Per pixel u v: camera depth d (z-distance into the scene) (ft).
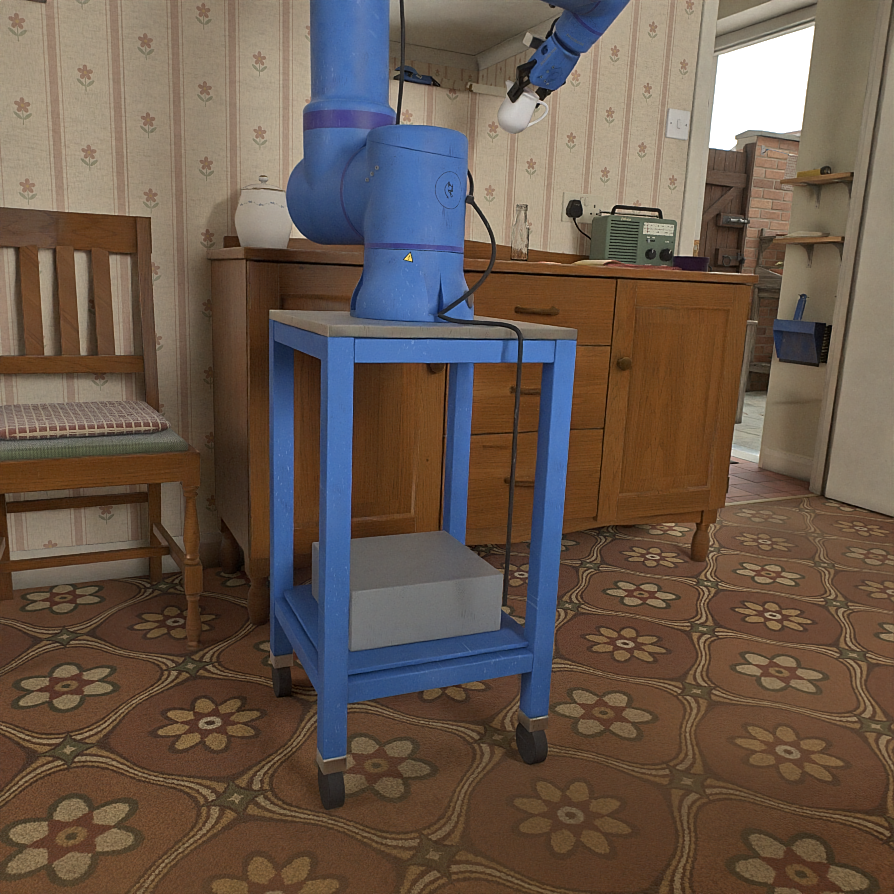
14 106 5.884
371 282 4.047
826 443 10.584
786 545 8.528
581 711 5.035
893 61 9.362
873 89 9.723
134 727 4.652
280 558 4.825
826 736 4.869
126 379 6.600
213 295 6.572
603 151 8.061
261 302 5.455
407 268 3.977
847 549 8.481
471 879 3.584
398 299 3.957
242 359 5.677
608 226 7.497
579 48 5.842
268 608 6.050
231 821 3.894
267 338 5.523
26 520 6.499
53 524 6.592
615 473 7.066
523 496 6.700
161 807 3.973
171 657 5.505
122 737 4.548
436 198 3.932
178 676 5.253
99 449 5.110
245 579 6.950
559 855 3.758
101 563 6.773
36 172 6.029
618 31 7.854
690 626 6.374
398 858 3.694
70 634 5.782
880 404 9.759
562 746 4.645
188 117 6.391
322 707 3.871
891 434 9.657
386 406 6.010
